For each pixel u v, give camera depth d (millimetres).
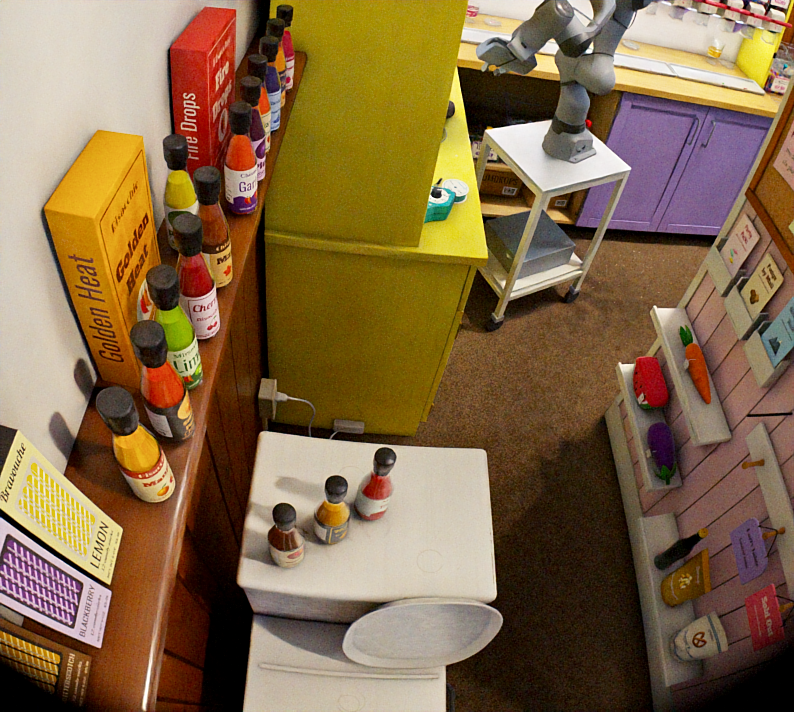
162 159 664
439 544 684
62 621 233
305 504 718
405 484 768
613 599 1319
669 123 2498
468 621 631
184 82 650
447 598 592
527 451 1838
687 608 1043
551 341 2294
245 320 1264
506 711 990
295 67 1058
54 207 370
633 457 1690
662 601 1078
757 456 1056
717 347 1392
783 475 952
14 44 316
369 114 1197
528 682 1078
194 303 508
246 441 1352
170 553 354
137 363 468
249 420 1391
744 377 1232
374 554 662
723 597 953
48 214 370
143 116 584
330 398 1737
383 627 634
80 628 247
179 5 654
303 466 773
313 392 1722
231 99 785
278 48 811
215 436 950
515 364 2178
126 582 318
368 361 1623
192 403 483
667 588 1088
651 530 1289
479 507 741
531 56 1702
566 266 2373
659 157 2595
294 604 689
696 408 1287
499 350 2233
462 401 2010
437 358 1611
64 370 410
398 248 1371
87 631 252
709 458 1272
